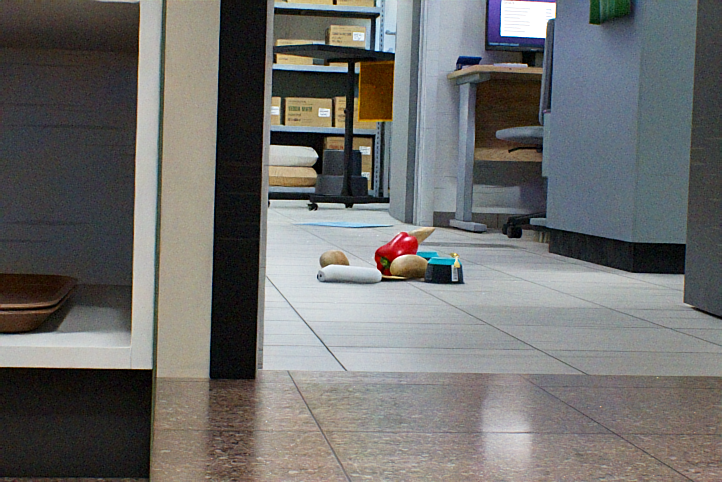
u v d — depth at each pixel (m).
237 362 1.743
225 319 1.738
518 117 6.475
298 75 11.225
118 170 1.693
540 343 2.224
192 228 1.737
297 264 3.797
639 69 3.882
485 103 6.449
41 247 1.686
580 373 1.904
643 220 3.907
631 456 1.352
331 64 10.795
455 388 1.735
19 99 1.672
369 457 1.304
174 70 1.723
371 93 8.946
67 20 1.311
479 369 1.909
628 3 3.930
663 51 3.885
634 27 3.934
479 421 1.512
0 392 1.167
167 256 1.735
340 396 1.644
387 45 11.310
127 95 1.689
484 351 2.101
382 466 1.267
